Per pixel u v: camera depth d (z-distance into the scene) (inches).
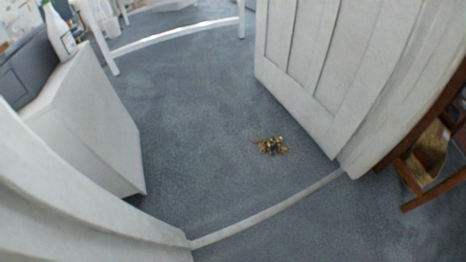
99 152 17.30
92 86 19.46
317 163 30.38
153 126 37.35
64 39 14.03
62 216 4.89
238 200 26.98
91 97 18.63
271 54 36.12
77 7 82.89
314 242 22.00
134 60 58.85
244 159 31.65
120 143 24.41
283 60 32.62
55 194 4.65
